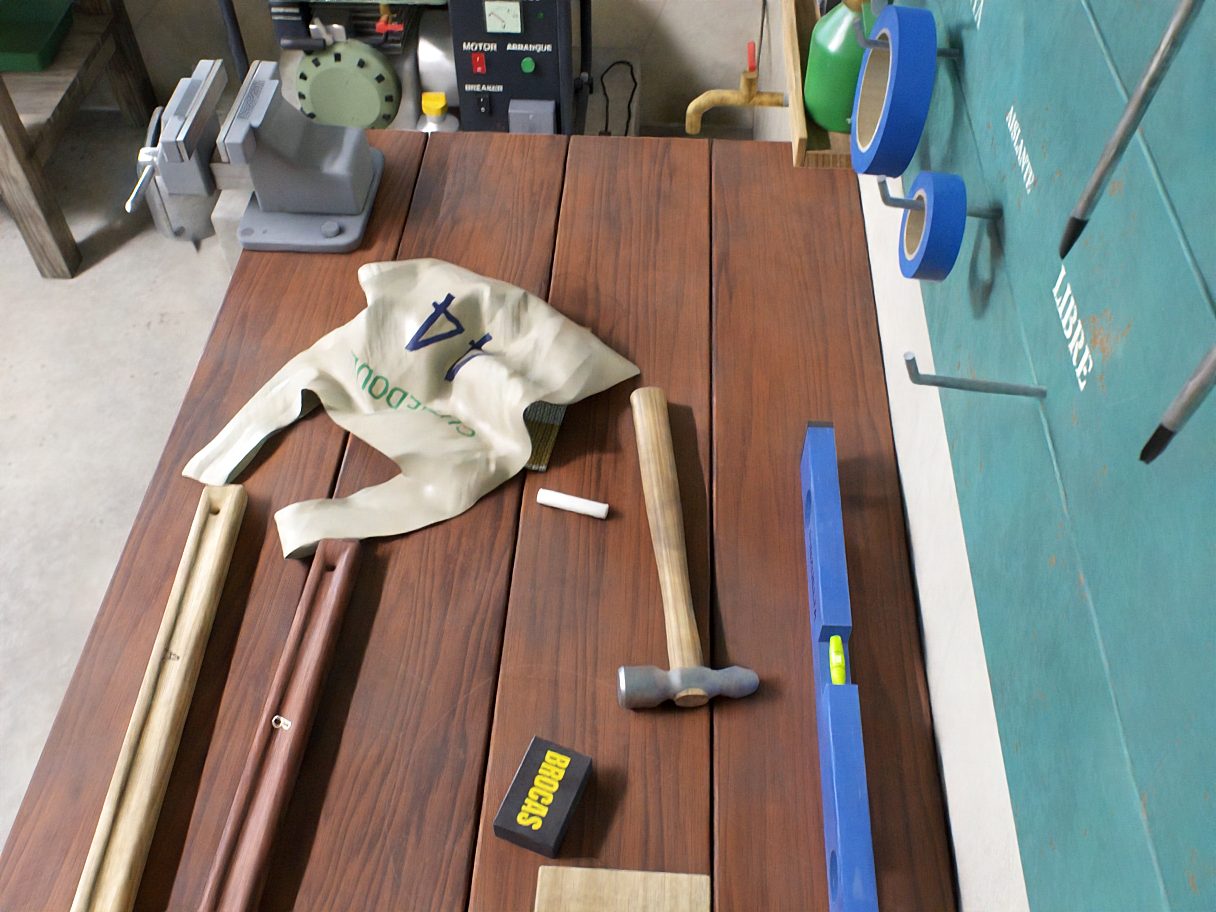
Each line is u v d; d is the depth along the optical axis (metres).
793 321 1.130
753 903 0.769
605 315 1.137
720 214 1.237
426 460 0.987
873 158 0.779
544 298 1.154
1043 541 0.568
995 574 0.644
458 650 0.895
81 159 2.817
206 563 0.922
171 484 1.003
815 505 0.918
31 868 0.787
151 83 2.885
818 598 0.871
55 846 0.797
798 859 0.787
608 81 2.626
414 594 0.928
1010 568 0.618
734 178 1.278
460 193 1.264
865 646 0.894
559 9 2.015
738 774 0.827
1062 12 0.572
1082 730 0.508
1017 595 0.605
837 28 0.913
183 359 2.371
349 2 2.254
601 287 1.164
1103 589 0.491
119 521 2.104
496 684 0.884
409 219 1.236
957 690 0.794
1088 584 0.508
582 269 1.181
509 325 1.061
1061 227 0.561
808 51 1.045
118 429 2.248
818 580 0.874
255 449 1.024
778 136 2.214
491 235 1.217
